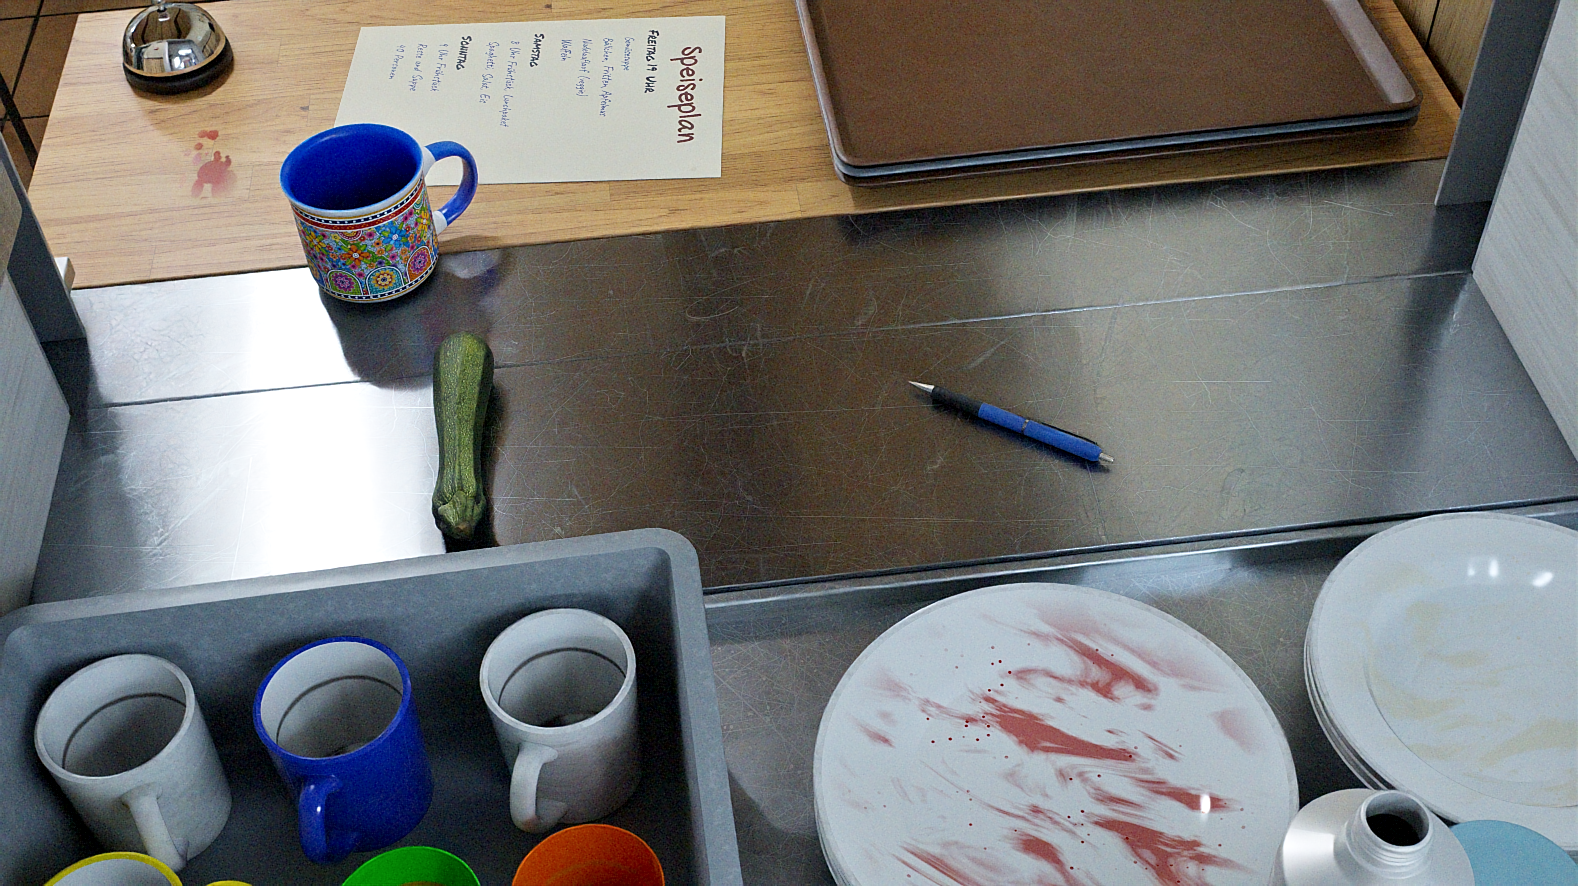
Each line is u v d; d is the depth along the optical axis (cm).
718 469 112.0
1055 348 118.5
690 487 111.0
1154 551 106.9
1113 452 112.0
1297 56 136.5
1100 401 115.1
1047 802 94.1
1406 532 102.2
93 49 145.9
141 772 89.0
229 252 127.8
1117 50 137.7
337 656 95.0
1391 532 102.1
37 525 109.3
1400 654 99.7
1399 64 132.7
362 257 119.2
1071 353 118.2
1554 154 109.4
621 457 112.9
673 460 112.6
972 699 98.7
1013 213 128.1
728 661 104.5
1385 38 135.0
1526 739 96.4
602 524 109.2
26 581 106.6
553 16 147.1
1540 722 97.1
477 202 130.8
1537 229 112.6
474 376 113.7
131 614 92.9
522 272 125.3
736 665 104.3
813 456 112.5
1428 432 112.4
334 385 118.1
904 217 128.2
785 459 112.4
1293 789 92.5
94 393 118.3
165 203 131.8
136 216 130.9
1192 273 123.2
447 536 108.9
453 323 121.9
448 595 95.2
